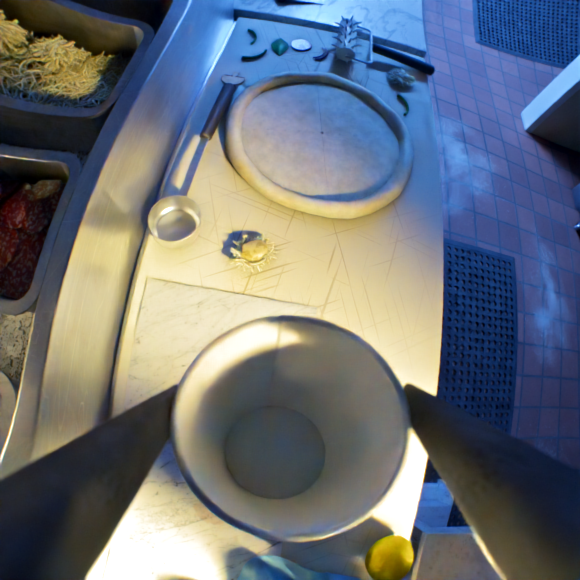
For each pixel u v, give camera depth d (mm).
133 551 364
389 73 606
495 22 2234
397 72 603
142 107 360
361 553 404
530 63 2174
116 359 447
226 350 150
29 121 355
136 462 93
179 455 120
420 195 549
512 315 1559
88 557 61
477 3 2258
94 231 329
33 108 323
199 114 535
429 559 548
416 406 131
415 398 134
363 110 575
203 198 498
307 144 539
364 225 521
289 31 622
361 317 487
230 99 531
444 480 97
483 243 1635
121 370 427
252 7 634
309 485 210
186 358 441
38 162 311
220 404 182
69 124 358
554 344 1567
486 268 1594
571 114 1752
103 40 392
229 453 214
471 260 1589
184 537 380
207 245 482
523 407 1458
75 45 402
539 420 1453
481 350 1496
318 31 634
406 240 525
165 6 414
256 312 468
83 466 70
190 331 450
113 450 83
